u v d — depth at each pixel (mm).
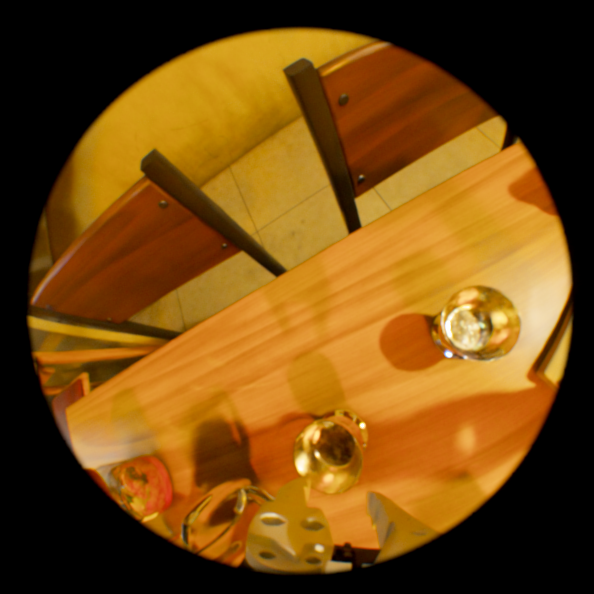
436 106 243
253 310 293
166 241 313
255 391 266
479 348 170
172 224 290
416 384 211
